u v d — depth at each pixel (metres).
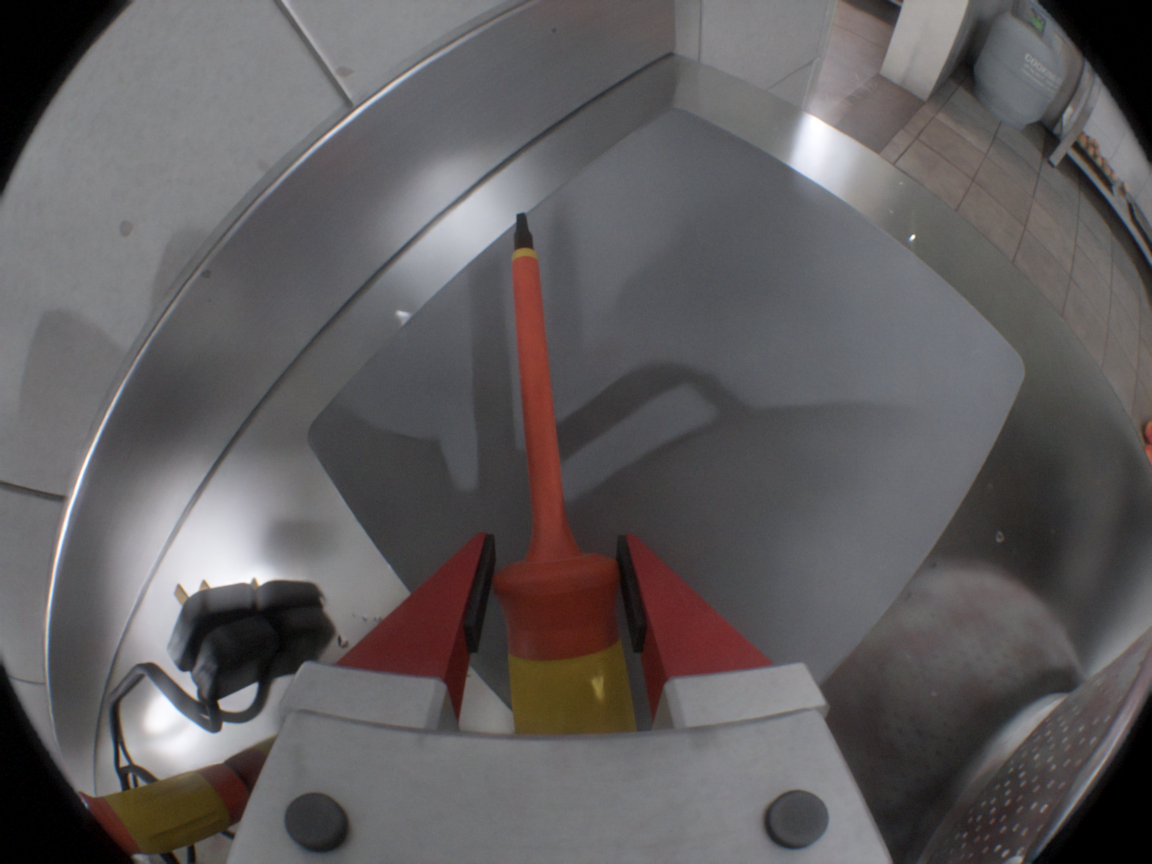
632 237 0.137
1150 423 0.466
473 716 0.109
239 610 0.112
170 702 0.118
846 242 0.125
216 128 0.078
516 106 0.137
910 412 0.109
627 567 0.093
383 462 0.131
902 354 0.113
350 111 0.097
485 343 0.135
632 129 0.152
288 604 0.126
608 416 0.123
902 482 0.105
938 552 0.099
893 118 0.821
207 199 0.091
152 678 0.122
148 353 0.094
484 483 0.124
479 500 0.123
